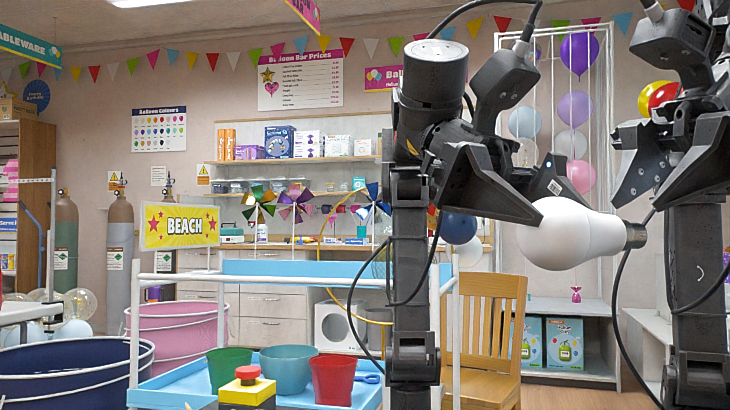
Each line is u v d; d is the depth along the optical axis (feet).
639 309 12.964
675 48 1.455
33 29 17.288
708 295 1.948
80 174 18.419
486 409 6.440
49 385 5.522
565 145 13.495
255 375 2.855
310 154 15.543
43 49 15.844
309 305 14.117
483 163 1.439
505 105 1.649
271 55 16.620
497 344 7.801
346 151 15.228
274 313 14.198
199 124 17.258
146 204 5.350
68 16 16.184
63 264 16.779
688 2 13.489
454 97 1.705
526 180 1.702
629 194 1.575
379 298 15.454
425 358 2.537
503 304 12.963
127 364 6.036
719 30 1.686
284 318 14.165
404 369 2.536
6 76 19.171
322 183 16.037
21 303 7.586
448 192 1.482
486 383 7.159
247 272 6.569
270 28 16.695
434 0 14.926
